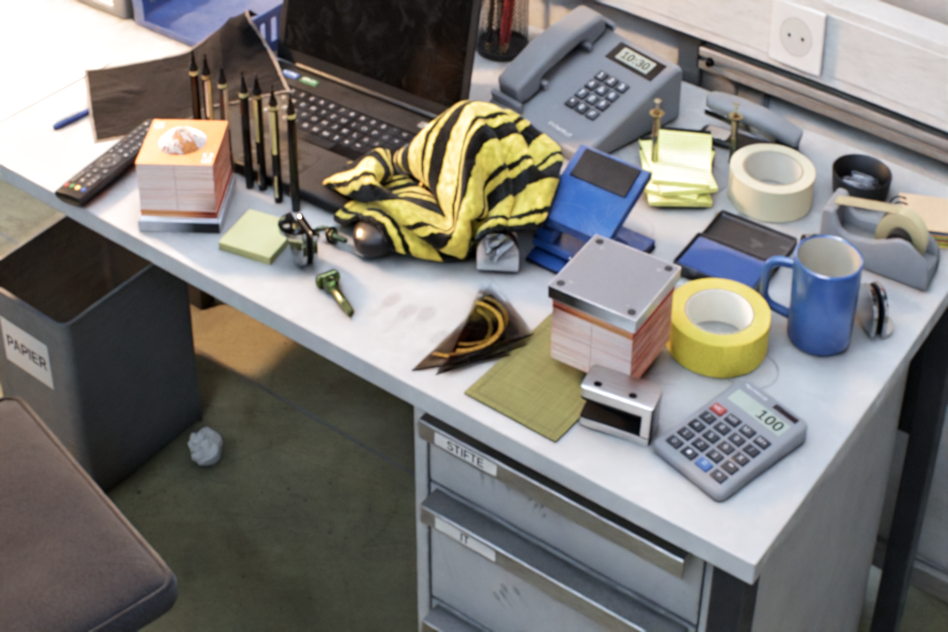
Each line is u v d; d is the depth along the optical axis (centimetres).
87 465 263.1
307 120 210.7
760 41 213.4
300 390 292.0
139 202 198.3
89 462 263.0
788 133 202.9
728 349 168.4
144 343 265.9
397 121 210.5
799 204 194.0
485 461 176.3
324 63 219.4
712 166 205.0
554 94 212.1
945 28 198.8
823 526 195.0
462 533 184.4
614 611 173.6
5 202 343.2
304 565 256.6
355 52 215.8
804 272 169.2
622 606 174.2
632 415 160.6
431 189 190.0
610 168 185.5
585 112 208.3
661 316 168.5
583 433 163.5
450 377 170.7
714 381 170.1
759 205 193.9
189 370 278.5
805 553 191.6
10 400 214.4
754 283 181.8
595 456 160.7
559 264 185.7
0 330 261.9
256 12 239.7
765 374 171.0
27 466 201.2
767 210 193.8
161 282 264.8
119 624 183.1
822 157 207.1
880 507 219.7
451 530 185.5
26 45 233.2
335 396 290.6
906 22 199.8
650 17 223.9
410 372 171.4
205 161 188.9
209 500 268.5
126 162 201.7
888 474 217.6
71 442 261.4
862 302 176.3
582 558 178.0
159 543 260.1
